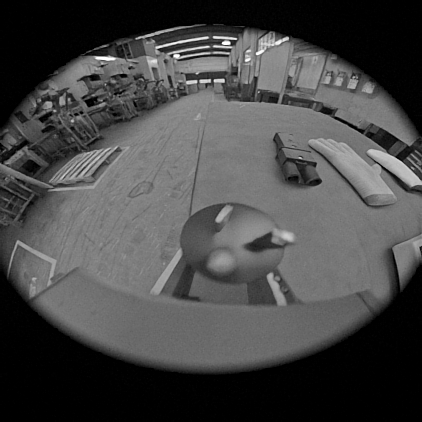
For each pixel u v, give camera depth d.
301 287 0.080
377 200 0.108
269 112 0.417
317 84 2.211
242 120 0.333
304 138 0.250
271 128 0.287
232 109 0.447
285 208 0.133
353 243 0.097
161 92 5.422
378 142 1.380
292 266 0.094
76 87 2.198
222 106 0.501
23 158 1.450
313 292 0.075
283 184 0.156
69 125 1.778
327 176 0.163
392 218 0.104
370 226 0.105
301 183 0.143
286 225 0.120
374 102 0.185
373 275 0.068
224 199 0.146
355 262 0.084
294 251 0.102
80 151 2.219
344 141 0.255
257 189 0.153
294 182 0.145
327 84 0.327
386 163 0.164
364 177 0.131
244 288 0.086
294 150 0.164
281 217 0.126
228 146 0.224
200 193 0.154
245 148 0.218
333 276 0.080
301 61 2.088
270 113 0.405
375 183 0.123
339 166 0.161
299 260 0.096
